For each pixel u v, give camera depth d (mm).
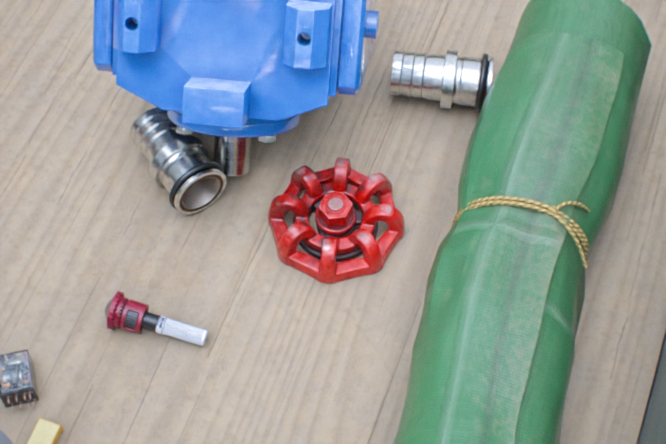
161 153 1012
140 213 1039
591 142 942
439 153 1071
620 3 1023
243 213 1039
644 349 972
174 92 960
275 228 1018
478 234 907
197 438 933
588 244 939
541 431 835
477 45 1135
